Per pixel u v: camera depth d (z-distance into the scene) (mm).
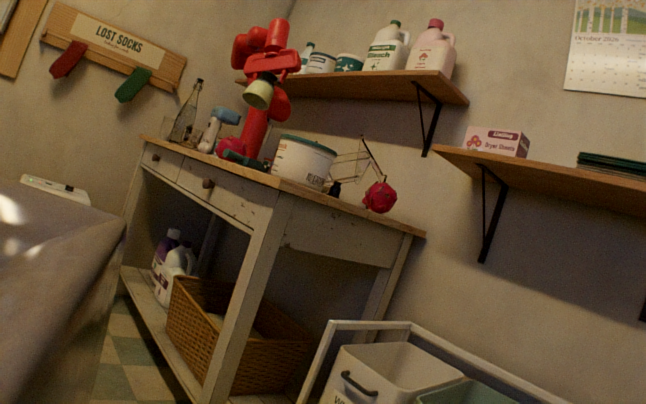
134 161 1902
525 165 760
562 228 880
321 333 1415
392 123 1424
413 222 1247
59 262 373
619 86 816
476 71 1194
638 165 613
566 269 845
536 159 978
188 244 1629
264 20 2174
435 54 1157
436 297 1111
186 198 2131
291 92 1873
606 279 760
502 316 942
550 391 781
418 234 1150
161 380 1341
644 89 760
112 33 1660
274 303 1662
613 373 680
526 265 931
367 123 1523
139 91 1836
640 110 768
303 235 915
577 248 837
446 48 1142
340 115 1658
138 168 1754
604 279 764
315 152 914
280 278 1676
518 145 897
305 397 879
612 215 784
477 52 1205
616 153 804
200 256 2094
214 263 2137
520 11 1101
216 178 1089
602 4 875
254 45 1327
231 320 851
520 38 1087
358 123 1562
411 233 1126
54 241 462
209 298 1471
